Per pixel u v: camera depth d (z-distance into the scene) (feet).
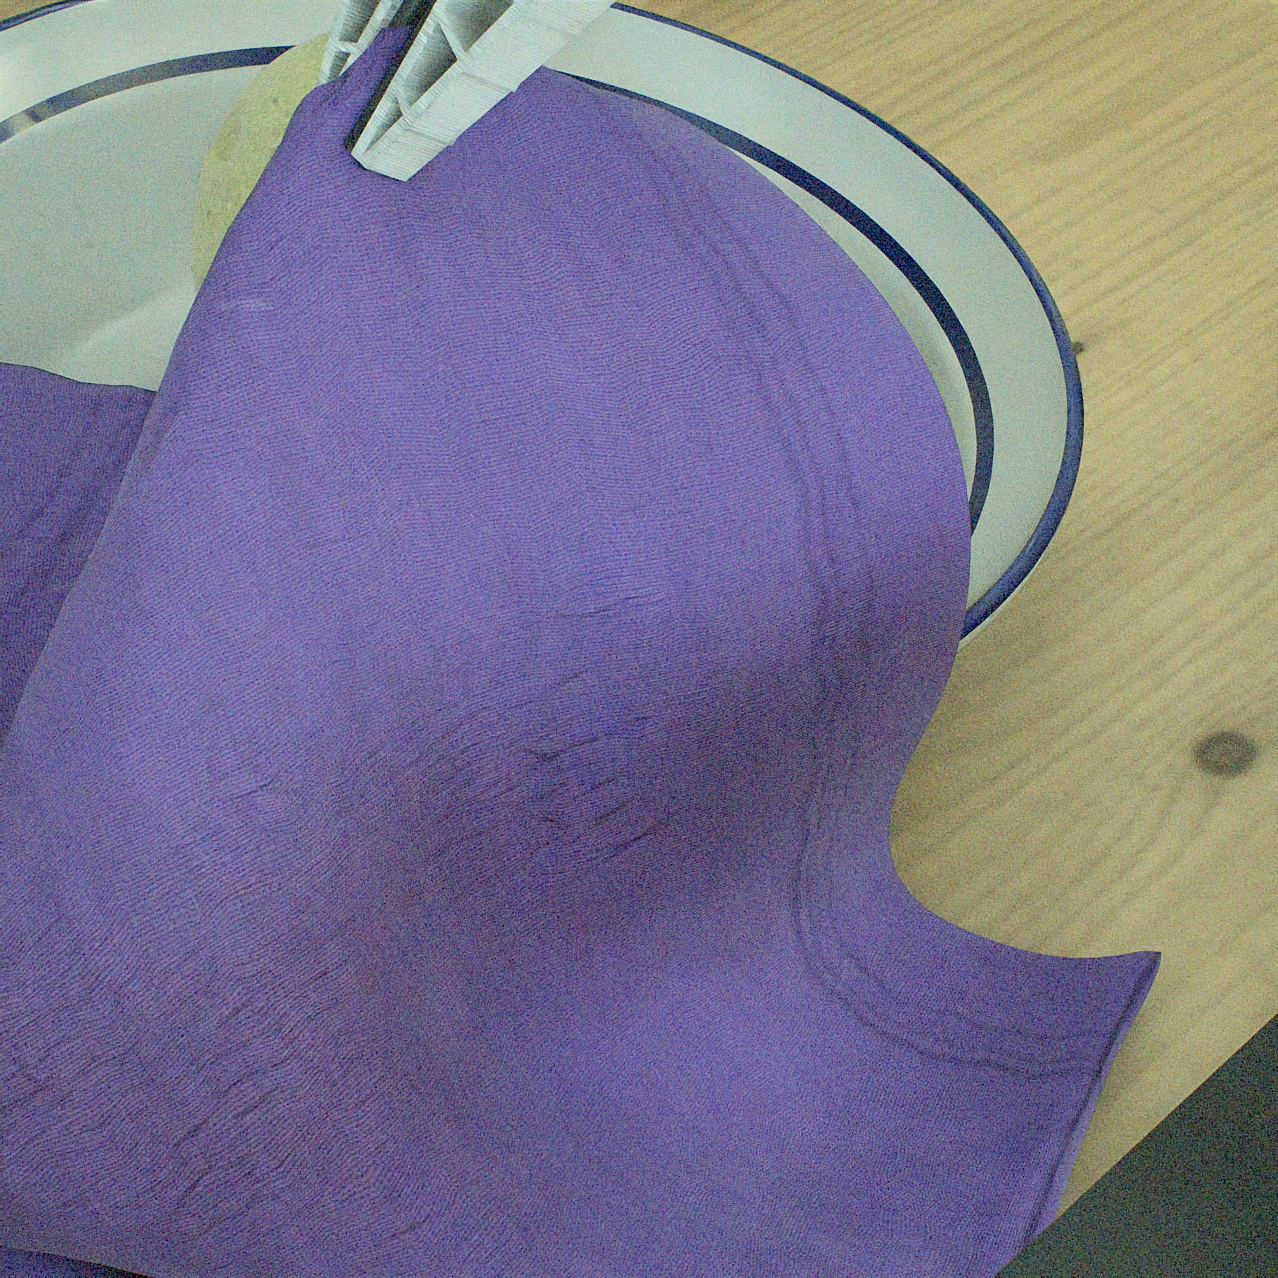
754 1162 1.399
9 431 1.438
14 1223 1.259
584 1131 1.341
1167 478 1.836
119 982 1.238
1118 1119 1.488
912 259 1.707
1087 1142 1.476
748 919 1.442
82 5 1.728
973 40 2.145
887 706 1.423
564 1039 1.365
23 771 1.261
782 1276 1.327
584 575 1.305
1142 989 1.498
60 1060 1.242
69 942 1.242
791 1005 1.473
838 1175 1.414
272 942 1.247
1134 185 2.046
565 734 1.333
